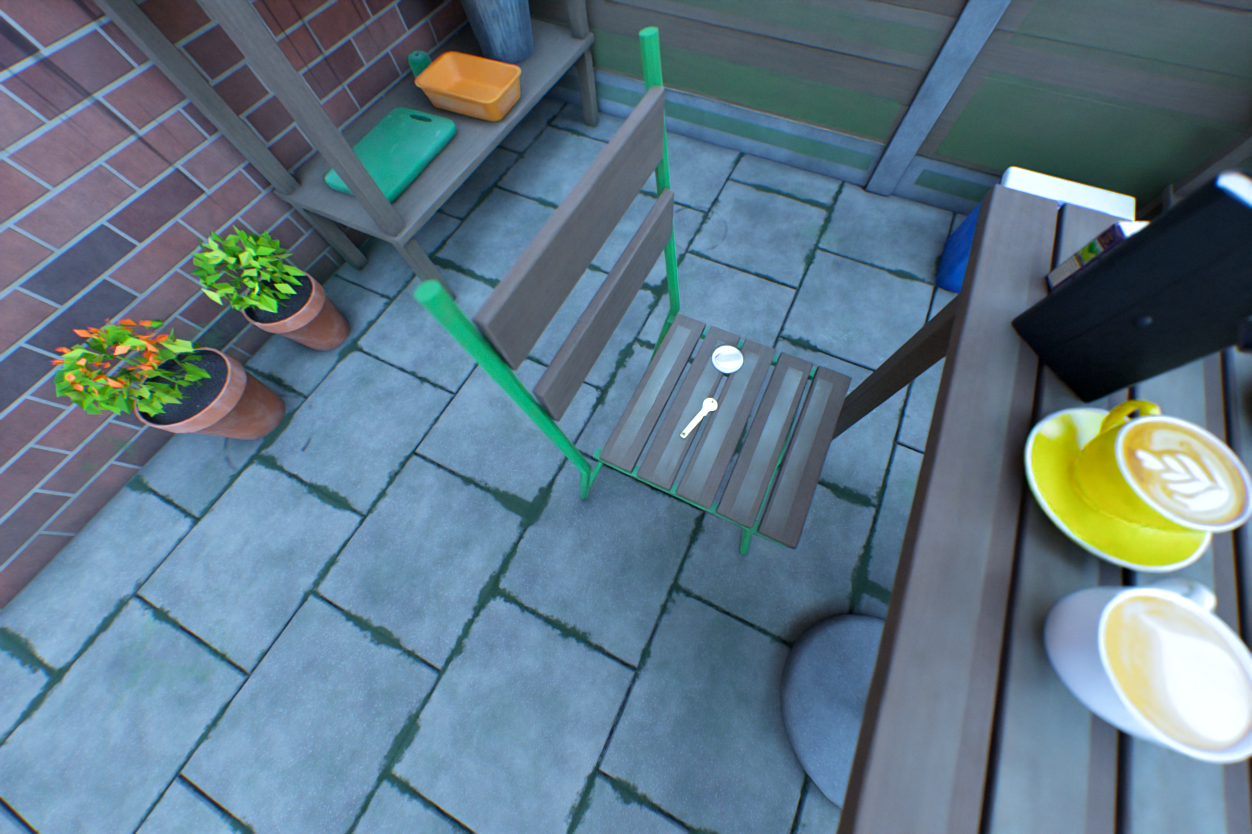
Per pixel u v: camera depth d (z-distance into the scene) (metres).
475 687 0.928
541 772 0.865
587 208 0.392
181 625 1.002
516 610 0.989
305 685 0.937
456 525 1.072
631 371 1.242
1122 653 0.251
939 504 0.347
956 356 0.405
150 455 1.156
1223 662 0.248
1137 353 0.331
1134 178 1.177
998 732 0.287
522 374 1.247
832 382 0.698
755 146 1.578
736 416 0.677
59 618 1.004
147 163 0.933
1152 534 0.321
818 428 0.665
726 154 1.620
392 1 1.247
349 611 0.995
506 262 1.425
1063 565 0.326
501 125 1.245
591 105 1.621
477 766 0.871
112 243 0.934
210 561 1.050
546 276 0.374
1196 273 0.284
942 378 0.413
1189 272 0.288
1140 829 0.263
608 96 1.665
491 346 0.360
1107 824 0.264
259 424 1.136
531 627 0.974
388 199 1.104
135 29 0.800
